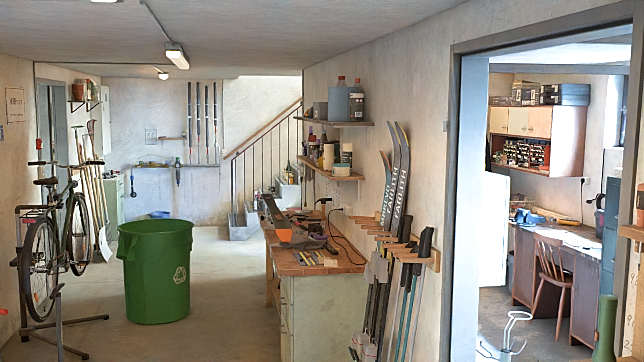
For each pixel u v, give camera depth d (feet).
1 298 14.370
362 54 12.032
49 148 20.684
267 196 16.261
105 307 17.191
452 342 7.796
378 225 10.720
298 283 11.230
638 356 4.121
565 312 16.608
